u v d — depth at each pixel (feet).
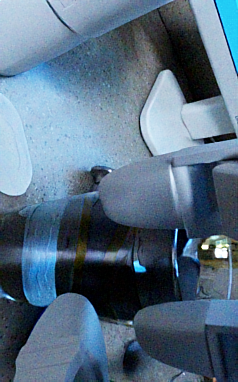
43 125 0.945
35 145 0.913
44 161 0.935
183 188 0.324
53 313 0.288
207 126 1.685
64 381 0.201
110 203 0.372
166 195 0.328
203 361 0.372
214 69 1.342
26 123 0.893
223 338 0.371
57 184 0.970
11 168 0.824
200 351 0.370
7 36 0.691
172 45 1.815
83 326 0.269
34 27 0.662
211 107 1.591
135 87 1.421
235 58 1.277
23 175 0.863
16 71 0.818
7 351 0.778
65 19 0.634
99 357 0.257
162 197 0.331
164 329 0.393
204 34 1.241
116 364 1.125
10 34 0.685
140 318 0.424
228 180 0.270
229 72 1.331
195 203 0.331
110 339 1.110
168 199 0.328
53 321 0.275
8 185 0.815
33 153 0.904
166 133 1.531
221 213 0.293
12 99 0.861
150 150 1.465
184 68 1.897
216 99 1.595
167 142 1.531
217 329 0.358
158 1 0.599
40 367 0.218
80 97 1.099
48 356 0.227
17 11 0.640
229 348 0.384
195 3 1.165
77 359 0.224
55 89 1.001
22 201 0.857
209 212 0.358
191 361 0.380
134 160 1.356
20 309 0.820
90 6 0.602
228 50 1.262
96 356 0.252
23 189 0.850
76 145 1.059
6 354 0.775
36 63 0.793
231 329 0.350
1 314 0.774
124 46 1.375
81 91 1.106
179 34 1.750
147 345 0.414
